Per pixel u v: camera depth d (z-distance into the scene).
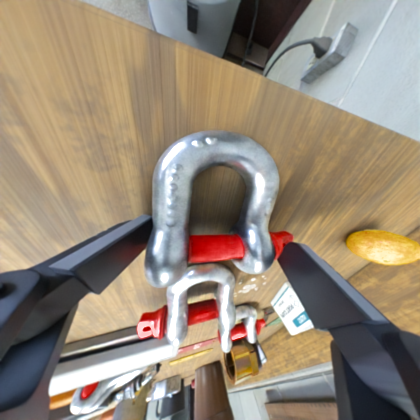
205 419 0.370
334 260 0.177
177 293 0.086
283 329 0.415
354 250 0.129
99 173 0.051
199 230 0.081
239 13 0.483
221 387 0.433
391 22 0.236
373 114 0.255
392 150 0.083
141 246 0.054
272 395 0.500
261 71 0.655
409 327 0.185
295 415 0.374
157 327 0.092
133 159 0.051
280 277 0.163
